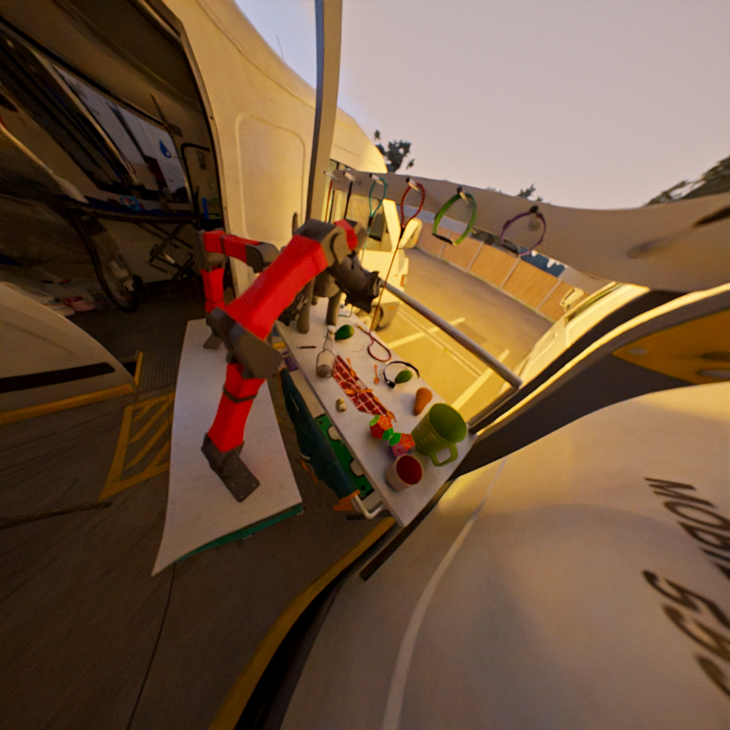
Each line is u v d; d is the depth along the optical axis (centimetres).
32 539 67.5
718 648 21.1
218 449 35.4
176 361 144.1
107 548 66.5
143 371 128.1
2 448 83.5
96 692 54.1
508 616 27.8
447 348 356.0
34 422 91.0
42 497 73.9
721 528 25.3
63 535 68.0
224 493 39.5
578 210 28.9
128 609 59.7
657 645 21.7
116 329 151.1
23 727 52.9
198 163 163.8
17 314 76.3
